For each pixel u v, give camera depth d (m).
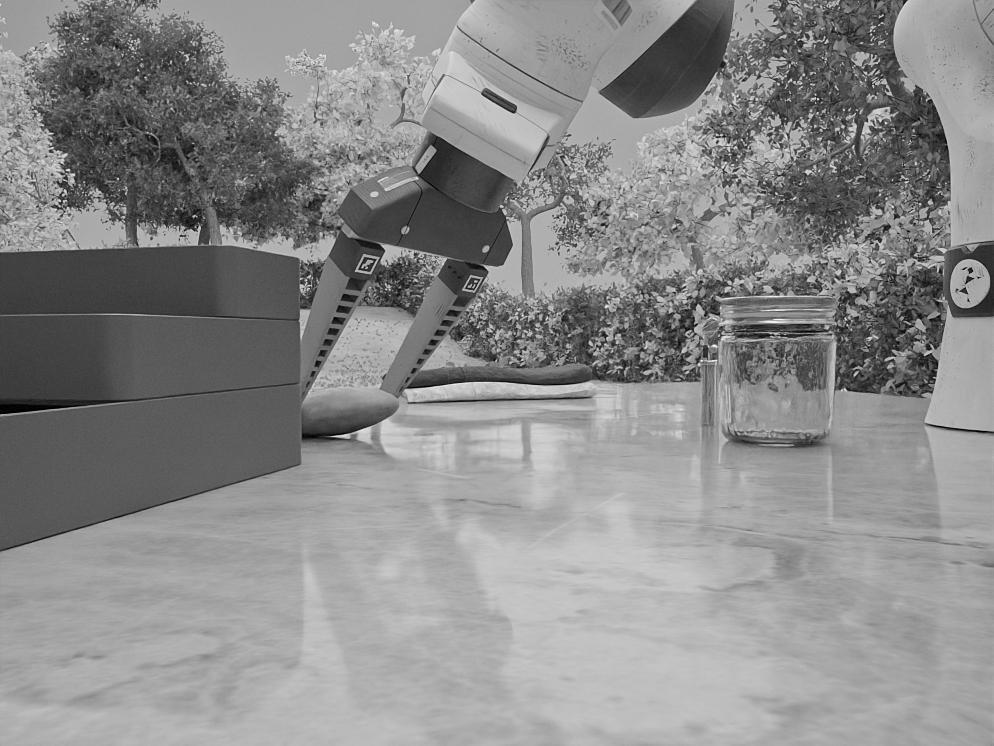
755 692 0.169
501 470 0.457
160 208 37.314
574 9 0.465
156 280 0.418
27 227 16.393
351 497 0.380
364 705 0.164
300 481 0.423
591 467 0.466
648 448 0.547
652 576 0.252
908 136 15.197
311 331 0.560
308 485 0.411
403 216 0.518
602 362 23.311
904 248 11.367
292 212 37.399
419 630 0.206
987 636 0.201
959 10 0.667
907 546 0.288
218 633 0.204
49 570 0.260
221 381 0.404
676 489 0.398
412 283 43.052
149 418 0.354
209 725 0.156
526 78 0.479
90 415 0.322
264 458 0.441
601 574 0.255
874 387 13.688
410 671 0.181
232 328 0.412
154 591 0.238
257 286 0.433
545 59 0.477
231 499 0.375
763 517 0.335
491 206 0.536
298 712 0.161
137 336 0.347
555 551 0.282
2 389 0.352
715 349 0.685
